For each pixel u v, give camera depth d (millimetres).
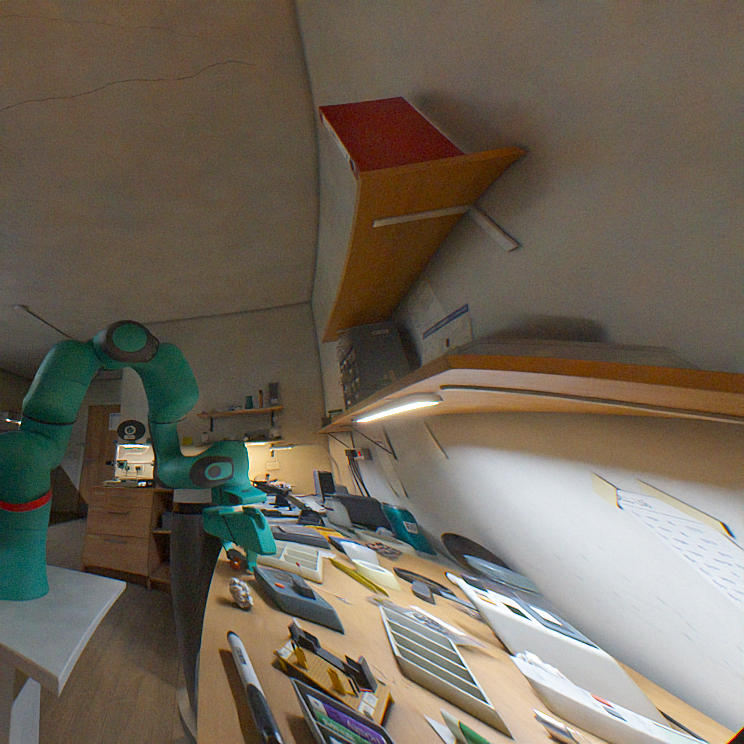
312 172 1803
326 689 385
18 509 645
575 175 422
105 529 2267
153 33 1290
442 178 516
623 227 402
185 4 1151
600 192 408
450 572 824
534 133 446
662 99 362
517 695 483
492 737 408
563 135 422
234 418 2860
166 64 1409
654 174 375
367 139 620
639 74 370
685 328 396
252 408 2683
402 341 976
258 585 576
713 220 357
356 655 460
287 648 424
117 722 1163
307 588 523
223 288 3024
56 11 1253
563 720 466
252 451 2605
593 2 389
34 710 513
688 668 578
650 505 500
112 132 1771
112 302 3412
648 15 362
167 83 1492
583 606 686
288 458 2431
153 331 3702
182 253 2622
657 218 382
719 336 381
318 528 914
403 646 497
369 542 940
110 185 2098
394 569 732
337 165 1400
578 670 528
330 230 1871
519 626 552
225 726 332
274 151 1728
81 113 1691
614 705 481
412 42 593
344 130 655
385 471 1252
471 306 626
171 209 2223
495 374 360
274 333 3144
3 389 5354
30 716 504
